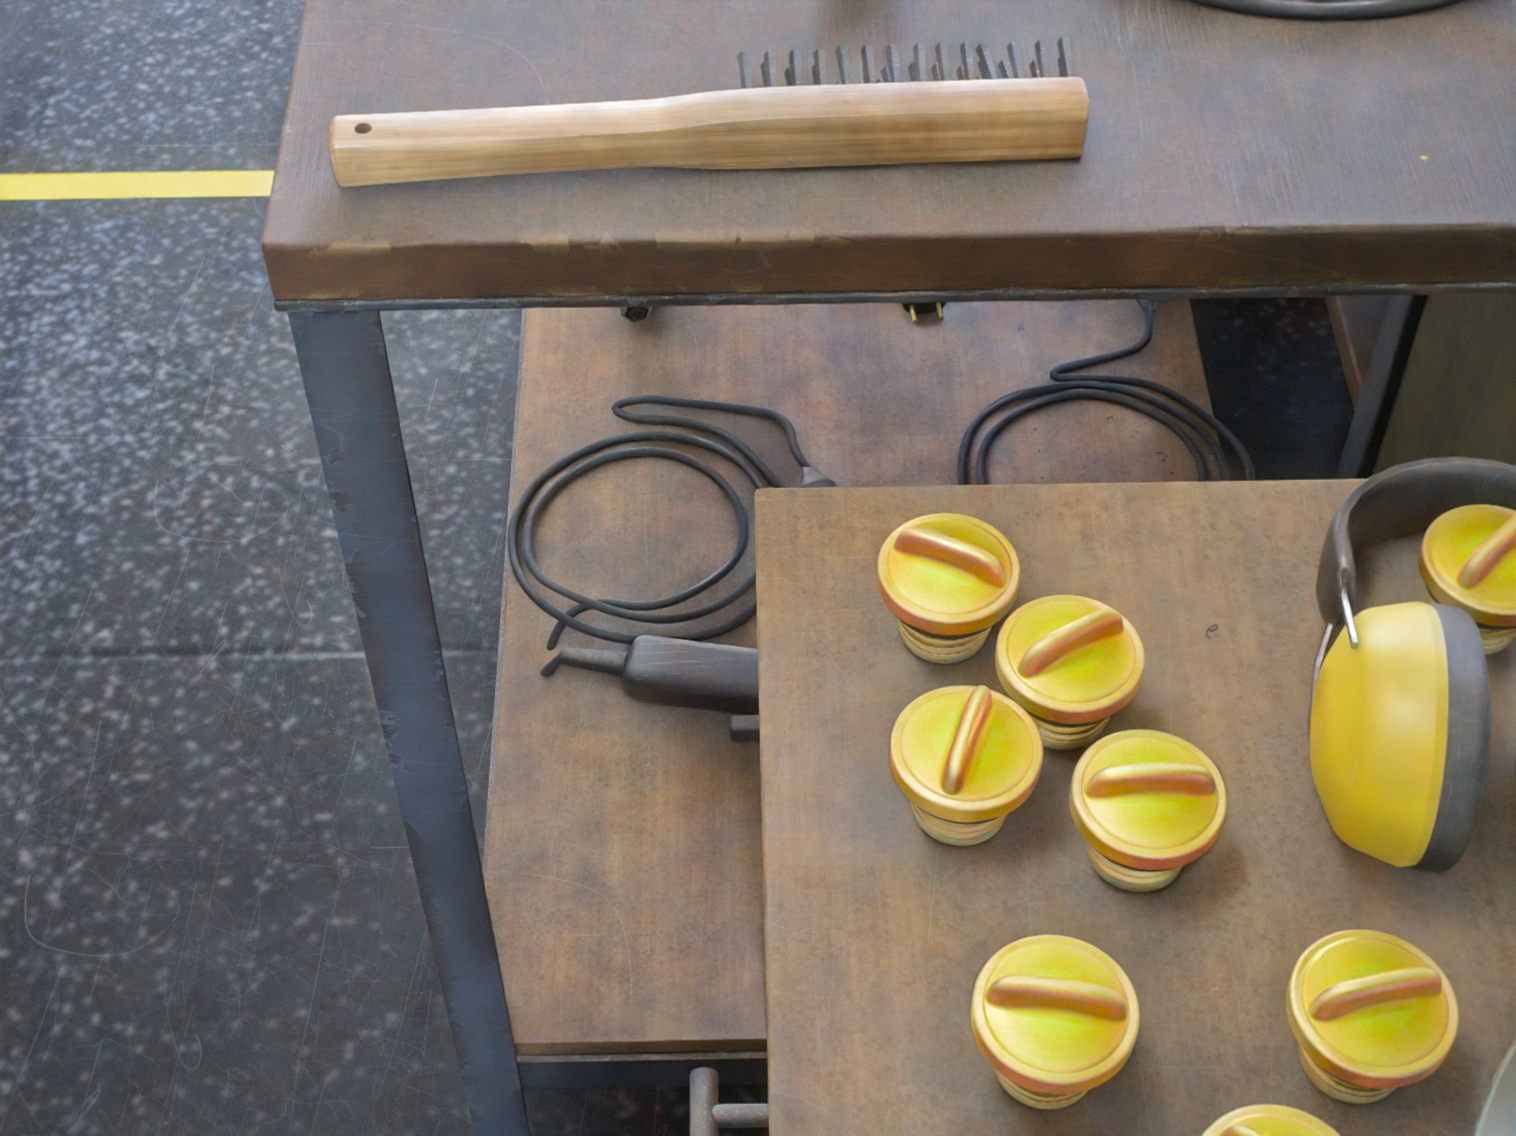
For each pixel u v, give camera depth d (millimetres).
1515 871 768
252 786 1695
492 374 1977
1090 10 919
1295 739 804
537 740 1489
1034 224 834
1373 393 1513
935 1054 724
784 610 843
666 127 835
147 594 1816
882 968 744
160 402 1957
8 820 1676
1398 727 715
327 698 1748
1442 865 728
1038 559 859
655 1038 1347
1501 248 841
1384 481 836
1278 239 835
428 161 835
